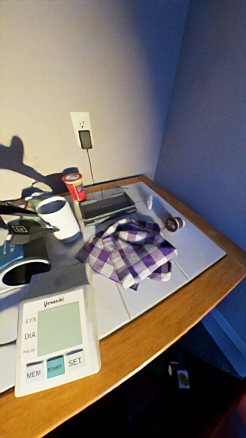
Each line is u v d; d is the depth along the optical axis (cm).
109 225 35.7
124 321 19.2
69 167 47.5
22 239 16.2
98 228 34.9
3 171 37.8
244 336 46.7
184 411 23.0
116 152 52.3
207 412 20.3
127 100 40.4
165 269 24.9
